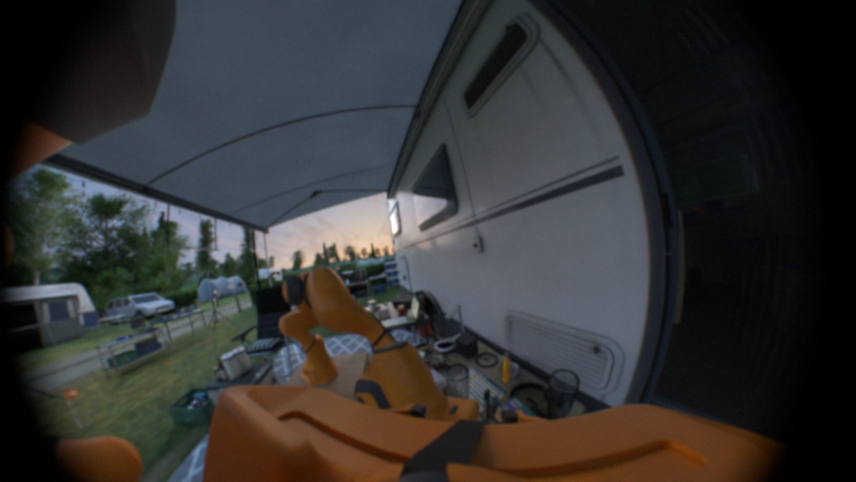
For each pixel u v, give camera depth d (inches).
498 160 24.09
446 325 55.14
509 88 16.99
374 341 14.72
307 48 15.01
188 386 28.89
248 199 49.59
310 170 54.23
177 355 46.13
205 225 925.15
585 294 14.28
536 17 7.93
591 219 12.84
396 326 50.76
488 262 31.82
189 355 50.88
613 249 10.96
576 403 11.92
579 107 10.13
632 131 6.57
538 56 10.94
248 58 11.12
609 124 8.23
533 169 18.54
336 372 26.08
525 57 12.36
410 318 54.95
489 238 30.49
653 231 7.04
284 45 12.53
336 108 32.82
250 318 142.10
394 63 25.08
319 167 55.11
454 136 33.84
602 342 11.59
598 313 12.66
